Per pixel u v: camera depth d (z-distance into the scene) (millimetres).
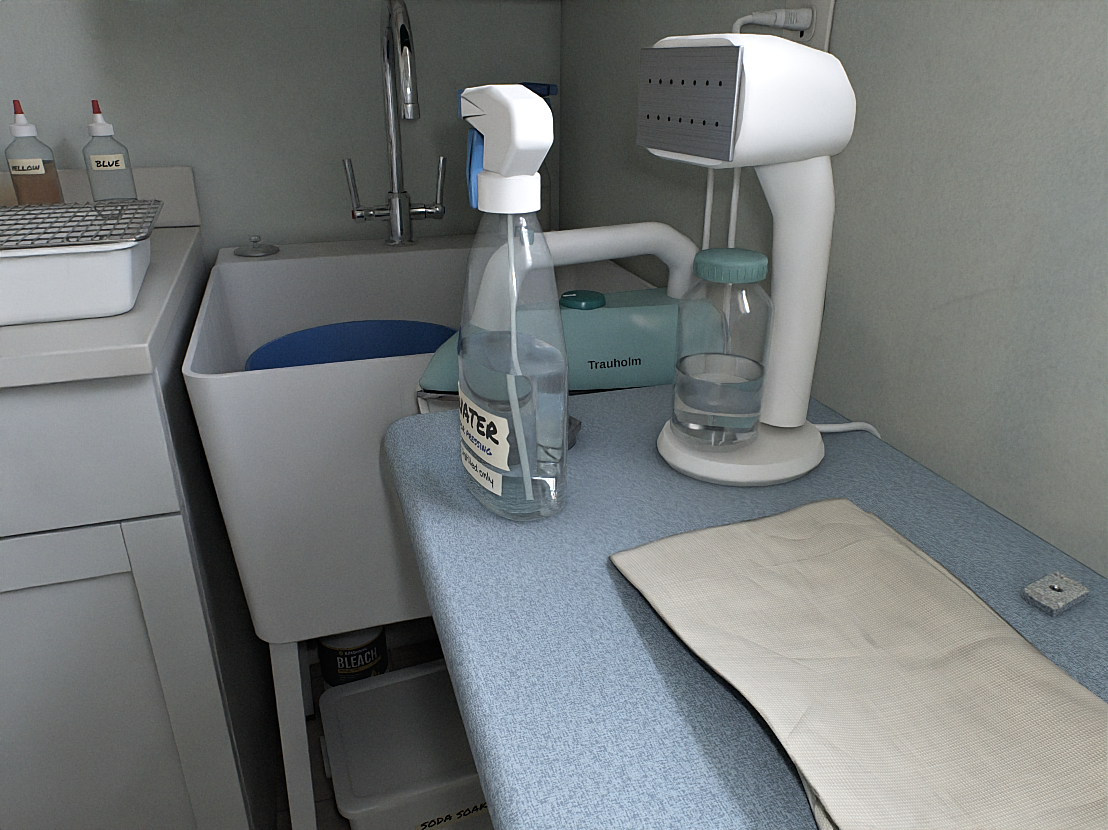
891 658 358
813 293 515
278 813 1297
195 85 1174
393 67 1176
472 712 342
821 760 289
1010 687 336
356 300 1236
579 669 361
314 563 860
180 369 901
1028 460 539
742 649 356
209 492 1004
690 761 313
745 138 408
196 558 853
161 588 833
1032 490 539
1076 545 512
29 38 1092
